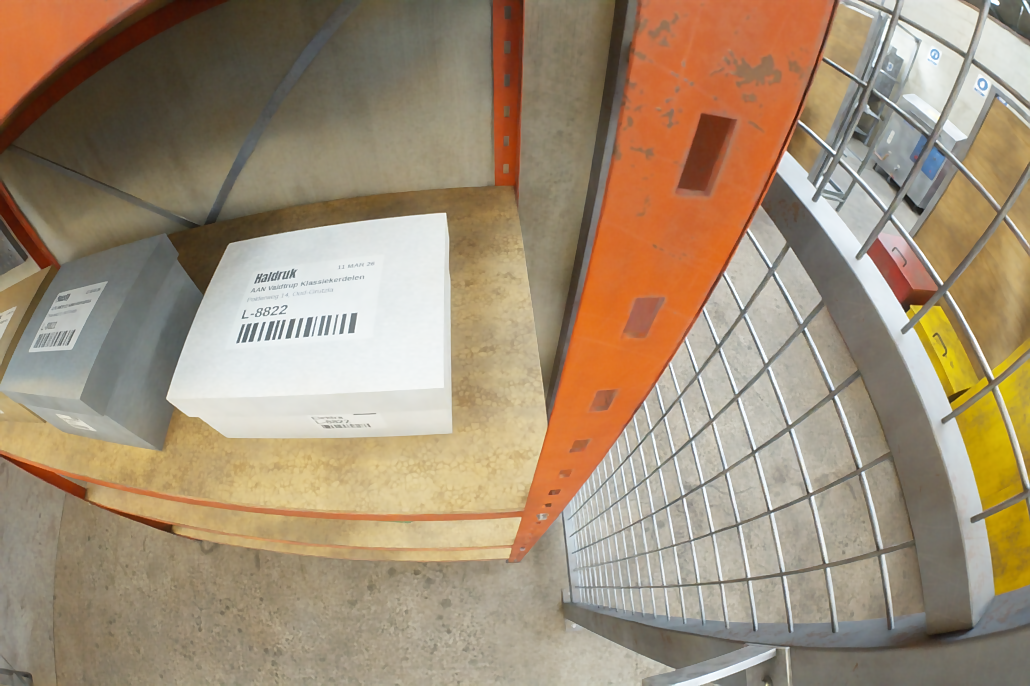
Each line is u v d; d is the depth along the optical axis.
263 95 0.426
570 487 0.262
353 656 0.915
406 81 0.453
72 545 0.919
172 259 0.373
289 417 0.329
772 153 0.059
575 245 0.742
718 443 0.325
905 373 0.119
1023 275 0.607
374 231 0.390
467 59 0.435
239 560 1.048
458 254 0.516
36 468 0.459
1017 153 0.471
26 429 0.334
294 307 0.334
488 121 0.519
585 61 0.442
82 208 0.470
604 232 0.078
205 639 0.863
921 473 0.104
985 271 0.842
